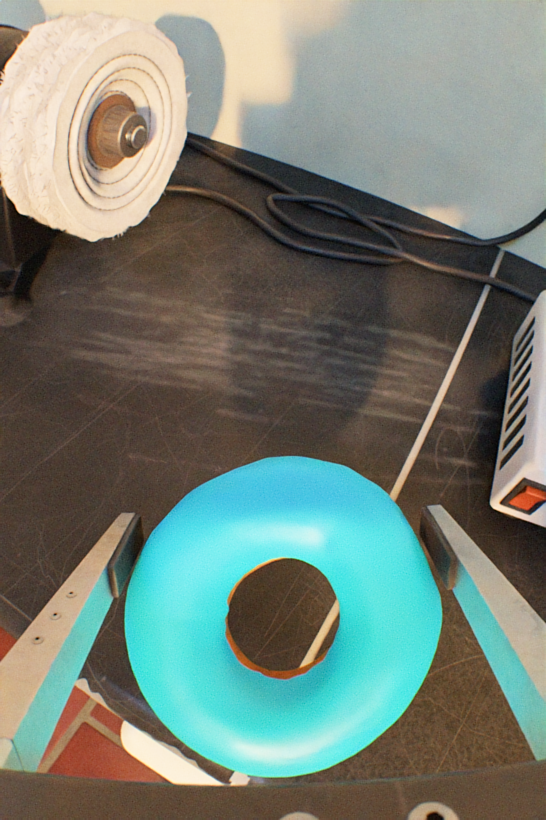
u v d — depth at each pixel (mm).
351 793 53
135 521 162
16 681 91
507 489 245
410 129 385
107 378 313
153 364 321
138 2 409
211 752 135
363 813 51
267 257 386
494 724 212
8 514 258
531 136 339
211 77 437
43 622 110
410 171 412
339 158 438
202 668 139
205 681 138
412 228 412
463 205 409
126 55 230
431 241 414
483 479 289
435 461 294
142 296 355
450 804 51
